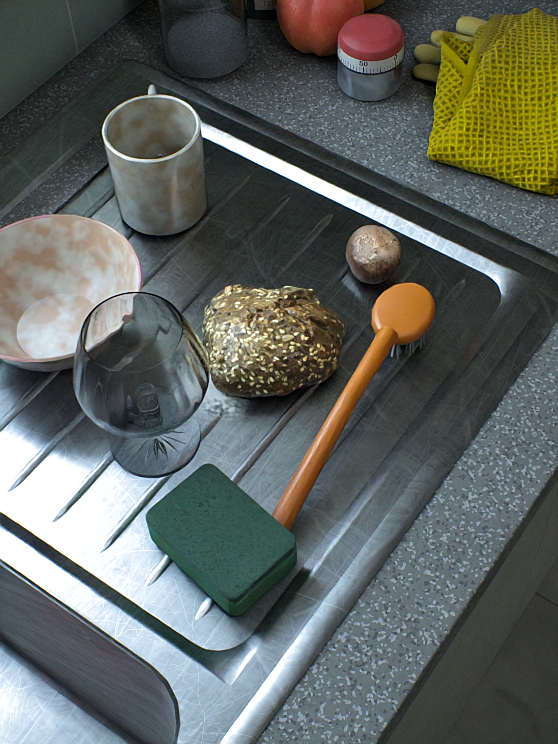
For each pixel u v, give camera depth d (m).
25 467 0.882
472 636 1.252
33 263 0.964
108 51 1.162
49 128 1.093
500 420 0.893
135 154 1.028
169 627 0.806
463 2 1.191
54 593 0.817
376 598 0.810
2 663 0.969
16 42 1.077
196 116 0.969
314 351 0.901
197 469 0.841
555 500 1.309
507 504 0.850
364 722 0.759
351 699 0.769
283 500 0.838
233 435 0.897
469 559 0.825
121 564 0.835
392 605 0.807
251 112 1.104
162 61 1.151
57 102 1.120
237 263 0.999
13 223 0.945
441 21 1.174
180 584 0.825
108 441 0.897
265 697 0.767
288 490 0.842
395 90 1.108
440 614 0.802
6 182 1.055
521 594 1.477
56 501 0.867
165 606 0.815
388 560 0.827
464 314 0.959
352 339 0.945
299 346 0.897
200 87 1.126
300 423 0.901
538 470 0.866
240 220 1.028
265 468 0.879
